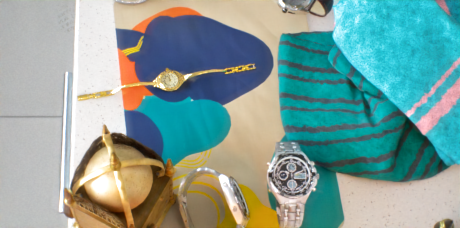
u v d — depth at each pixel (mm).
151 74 961
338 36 937
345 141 922
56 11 1976
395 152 930
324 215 920
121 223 782
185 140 937
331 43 989
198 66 968
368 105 949
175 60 969
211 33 984
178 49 974
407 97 917
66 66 1931
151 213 836
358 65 932
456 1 978
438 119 920
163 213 891
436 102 923
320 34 989
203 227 905
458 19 969
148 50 970
